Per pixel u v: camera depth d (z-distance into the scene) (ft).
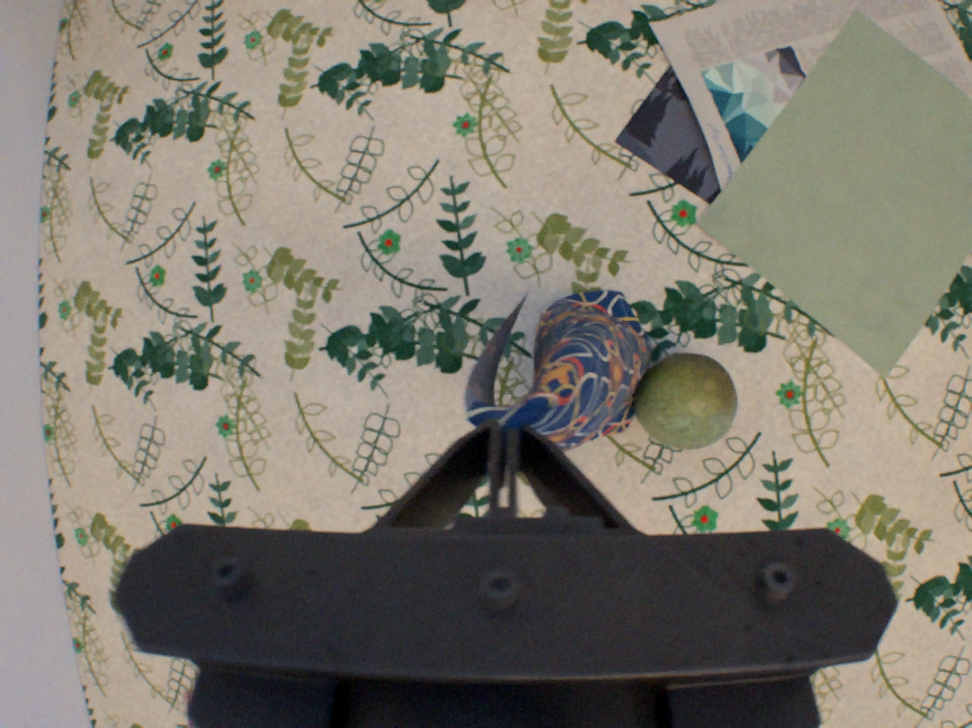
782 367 1.578
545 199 1.690
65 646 1.968
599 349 0.811
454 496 0.474
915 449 1.507
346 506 1.796
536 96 1.693
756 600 0.239
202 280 1.885
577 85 1.672
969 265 1.474
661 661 0.222
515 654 0.227
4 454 1.822
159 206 1.919
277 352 1.835
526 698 0.260
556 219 1.685
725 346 1.605
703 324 1.616
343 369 1.796
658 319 1.637
